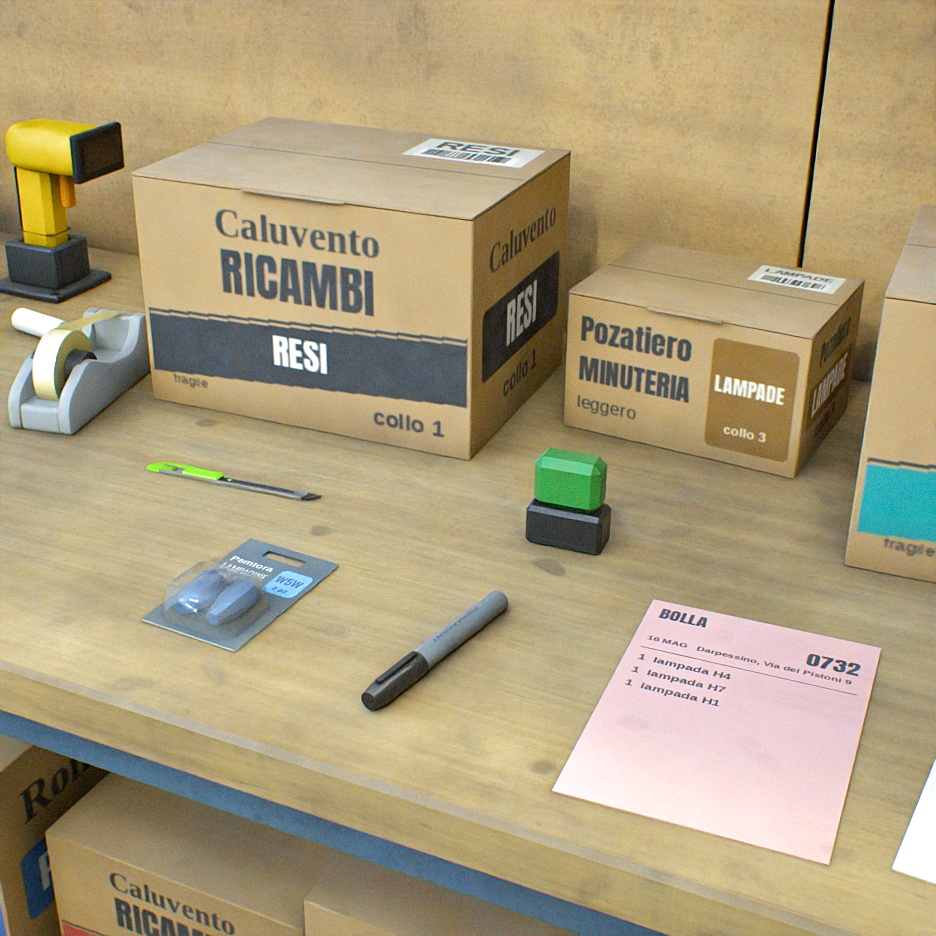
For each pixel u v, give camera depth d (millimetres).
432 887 1207
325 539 1000
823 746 792
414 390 1106
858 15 1154
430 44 1328
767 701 829
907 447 919
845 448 1141
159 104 1489
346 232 1071
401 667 833
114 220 1580
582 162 1311
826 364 1097
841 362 1144
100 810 1412
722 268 1172
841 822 736
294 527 1015
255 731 801
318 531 1010
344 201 1060
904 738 801
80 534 1004
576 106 1291
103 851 1359
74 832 1382
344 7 1351
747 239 1273
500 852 741
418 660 843
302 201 1075
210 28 1425
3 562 968
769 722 811
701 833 728
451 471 1098
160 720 816
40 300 1434
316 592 936
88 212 1592
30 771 1383
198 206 1115
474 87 1327
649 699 830
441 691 837
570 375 1153
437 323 1072
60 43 1513
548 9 1265
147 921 1368
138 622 902
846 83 1180
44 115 1562
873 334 1258
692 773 769
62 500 1049
